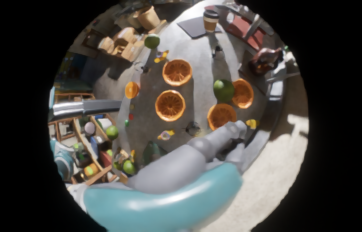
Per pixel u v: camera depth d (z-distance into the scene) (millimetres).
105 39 630
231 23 168
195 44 248
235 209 115
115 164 380
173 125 317
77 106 319
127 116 353
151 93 314
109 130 317
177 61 260
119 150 379
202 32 226
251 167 188
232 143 75
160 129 330
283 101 132
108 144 941
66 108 209
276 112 159
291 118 89
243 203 111
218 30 206
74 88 862
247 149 246
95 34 661
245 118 260
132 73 1211
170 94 284
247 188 144
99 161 816
